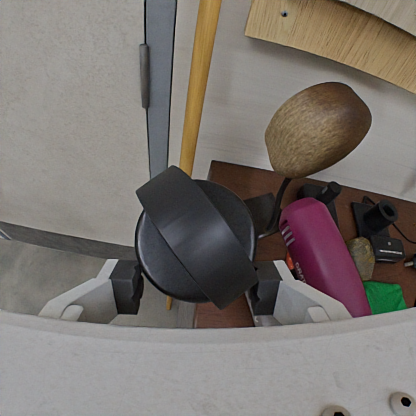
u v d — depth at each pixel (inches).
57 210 31.30
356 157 17.72
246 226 3.91
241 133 17.35
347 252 8.42
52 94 15.36
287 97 14.30
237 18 10.64
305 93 8.79
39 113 16.90
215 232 2.52
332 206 16.95
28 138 19.42
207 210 2.55
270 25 10.04
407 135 14.90
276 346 1.99
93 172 23.12
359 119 8.53
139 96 15.36
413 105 12.78
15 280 43.24
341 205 19.35
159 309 45.31
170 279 3.74
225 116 16.21
